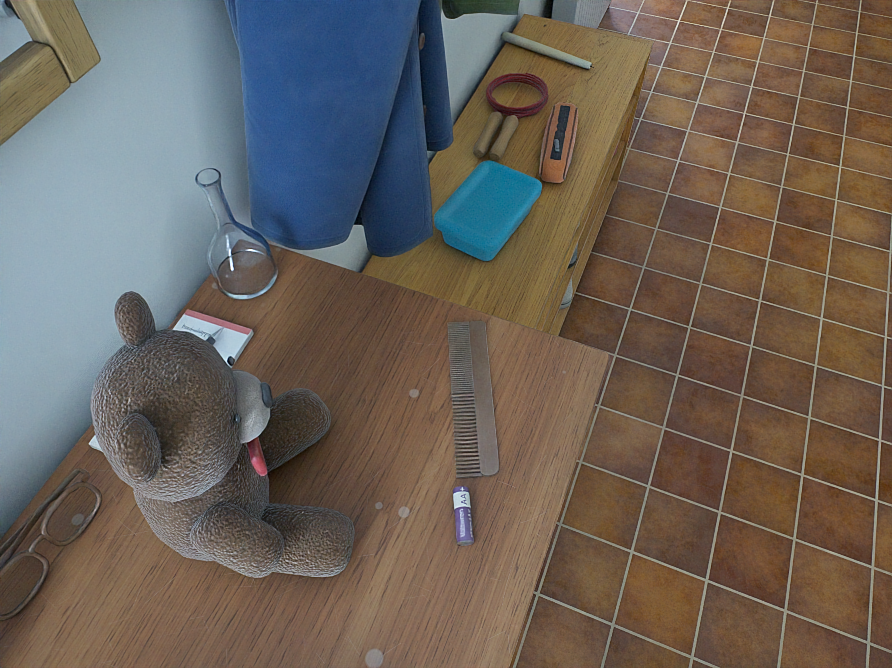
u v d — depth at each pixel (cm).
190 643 55.1
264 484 55.6
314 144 71.2
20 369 58.3
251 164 73.6
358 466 63.7
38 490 64.7
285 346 71.6
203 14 65.7
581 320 171.5
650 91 224.6
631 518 142.1
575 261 156.4
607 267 181.4
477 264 121.0
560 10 185.6
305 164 72.5
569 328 170.2
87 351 65.1
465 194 122.5
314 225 78.6
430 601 56.7
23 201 53.5
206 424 42.7
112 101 58.6
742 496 144.5
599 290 177.0
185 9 63.3
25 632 55.7
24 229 54.3
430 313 73.9
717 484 146.1
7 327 55.7
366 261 124.4
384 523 60.6
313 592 57.2
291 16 61.4
